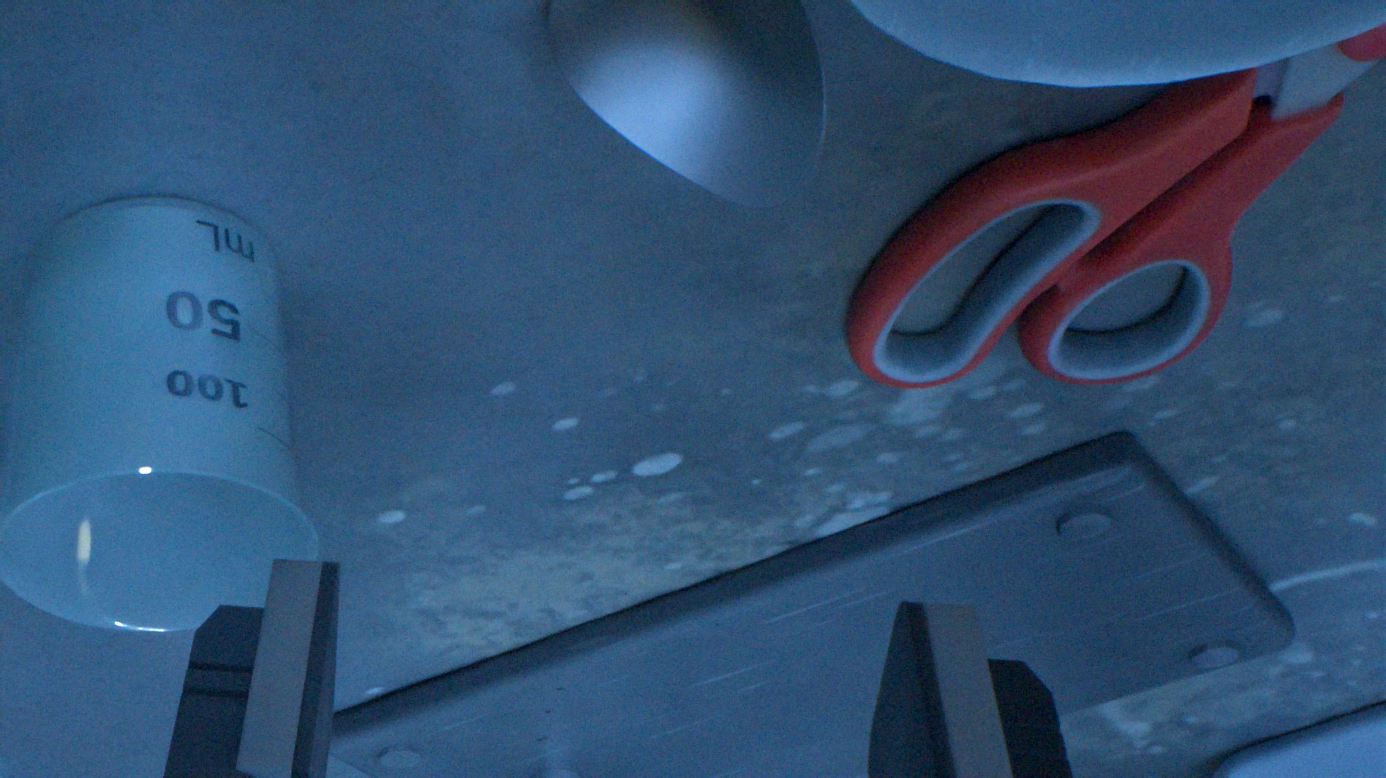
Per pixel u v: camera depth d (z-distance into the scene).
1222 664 0.633
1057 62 0.288
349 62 0.438
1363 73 0.446
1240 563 0.602
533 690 0.646
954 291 0.505
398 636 0.642
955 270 0.499
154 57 0.436
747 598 0.605
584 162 0.465
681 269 0.497
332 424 0.548
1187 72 0.287
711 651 0.627
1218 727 0.703
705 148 0.438
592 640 0.631
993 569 0.590
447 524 0.589
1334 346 0.526
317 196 0.473
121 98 0.446
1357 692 0.683
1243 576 0.602
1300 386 0.540
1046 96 0.450
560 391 0.537
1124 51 0.288
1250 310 0.513
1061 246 0.474
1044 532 0.574
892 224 0.484
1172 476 0.575
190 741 0.229
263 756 0.221
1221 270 0.481
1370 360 0.531
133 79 0.442
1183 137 0.443
